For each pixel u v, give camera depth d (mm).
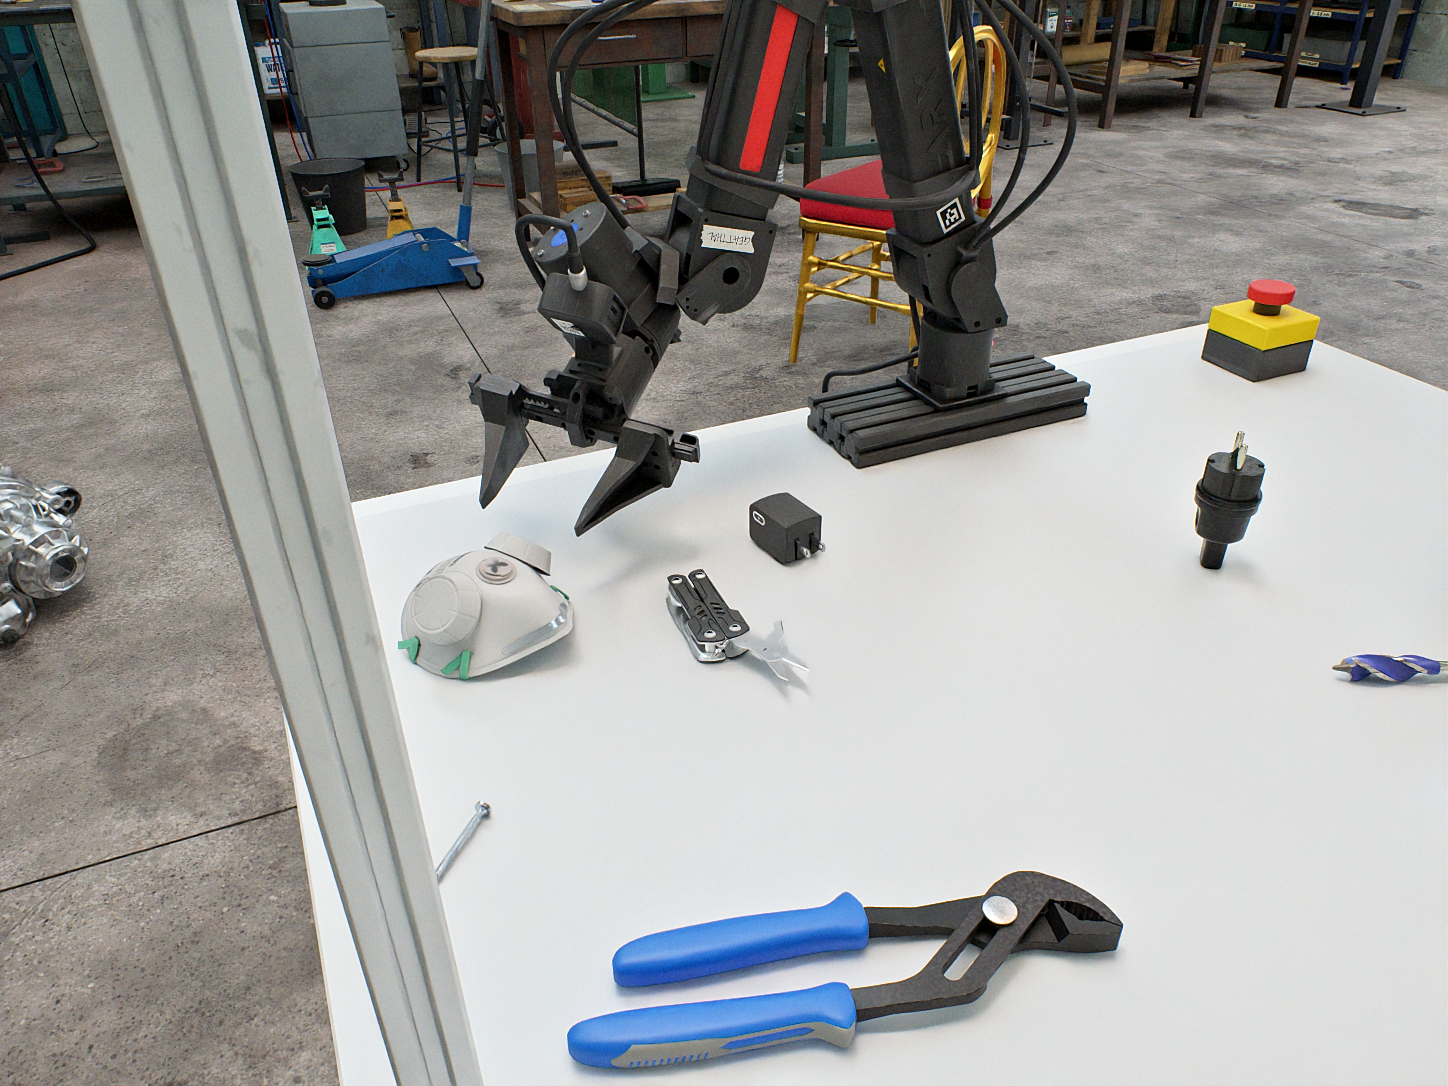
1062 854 533
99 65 143
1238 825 547
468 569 666
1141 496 836
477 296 3762
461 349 3338
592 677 657
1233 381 1020
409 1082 266
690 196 775
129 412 2978
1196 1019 456
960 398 910
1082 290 3711
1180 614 703
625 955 468
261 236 161
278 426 180
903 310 2901
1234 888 514
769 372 3144
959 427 911
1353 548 767
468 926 502
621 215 799
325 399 177
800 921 480
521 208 4153
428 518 825
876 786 575
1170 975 474
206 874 1581
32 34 5914
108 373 3220
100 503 2540
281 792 1721
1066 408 947
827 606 717
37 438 2847
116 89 145
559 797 572
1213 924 496
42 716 1889
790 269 3962
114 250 4313
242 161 155
